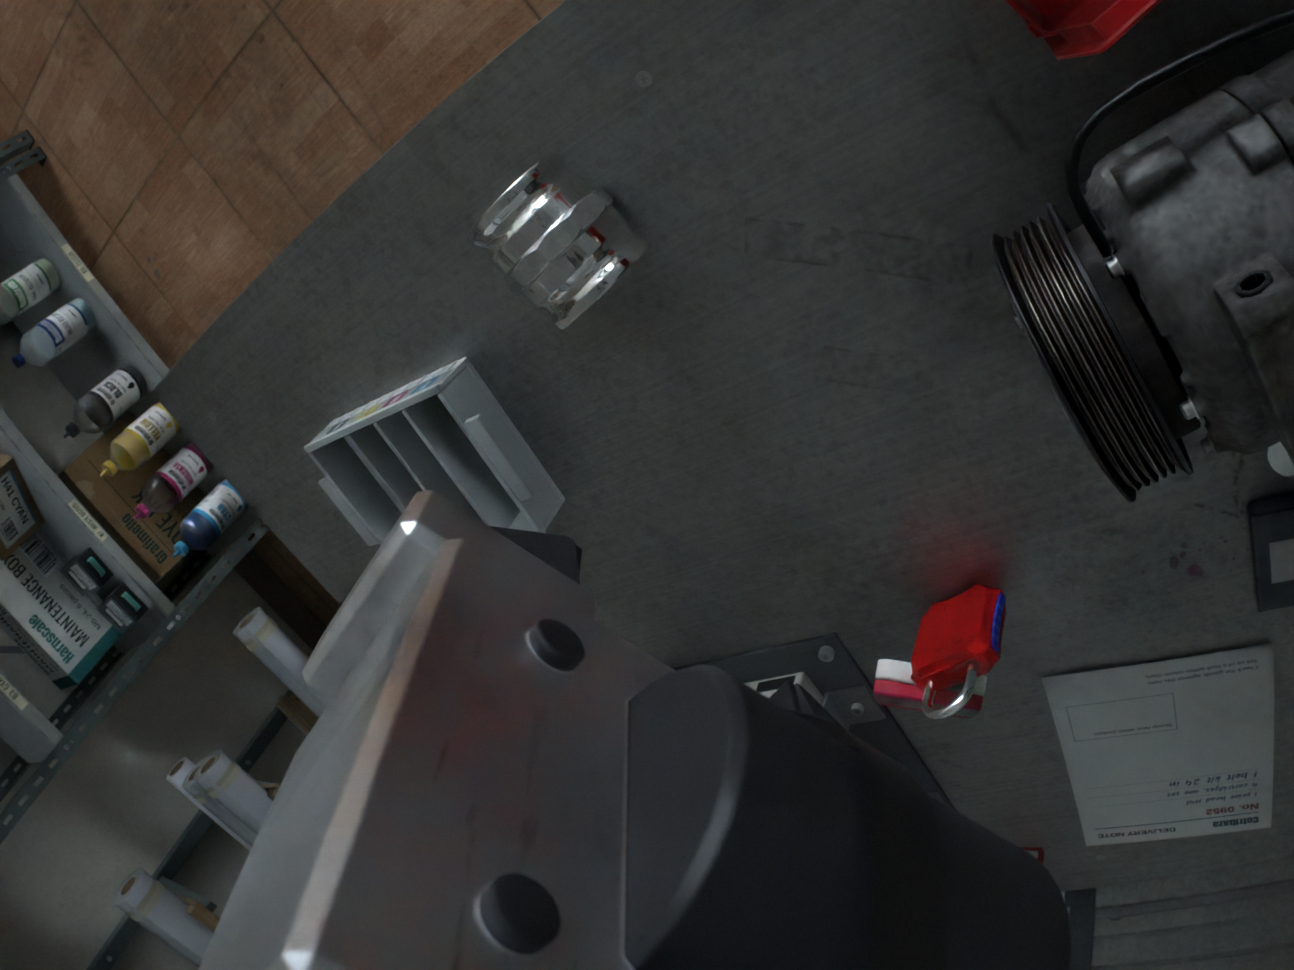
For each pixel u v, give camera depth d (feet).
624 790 0.254
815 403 1.467
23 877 5.359
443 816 0.201
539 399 1.681
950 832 0.251
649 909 0.203
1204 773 1.663
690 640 1.973
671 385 1.551
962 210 1.168
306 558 2.349
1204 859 1.846
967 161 1.120
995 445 1.386
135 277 6.093
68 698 6.034
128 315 6.413
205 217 5.448
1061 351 0.836
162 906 5.020
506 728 0.243
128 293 6.243
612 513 1.805
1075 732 1.726
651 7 1.136
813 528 1.640
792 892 0.207
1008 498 1.440
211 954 0.238
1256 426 0.765
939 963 0.204
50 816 5.697
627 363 1.554
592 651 0.307
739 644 1.923
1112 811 1.845
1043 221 0.919
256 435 2.083
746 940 0.201
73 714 6.115
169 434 6.143
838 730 0.282
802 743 0.237
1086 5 0.829
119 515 6.173
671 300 1.441
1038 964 0.238
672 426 1.608
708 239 1.346
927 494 1.498
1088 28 0.782
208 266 5.733
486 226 1.235
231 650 7.410
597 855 0.224
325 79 4.473
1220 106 0.726
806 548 1.678
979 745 1.861
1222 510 1.285
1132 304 0.806
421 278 1.594
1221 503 1.279
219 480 6.584
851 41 1.074
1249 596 1.360
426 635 0.253
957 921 0.228
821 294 1.337
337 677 0.364
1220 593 1.382
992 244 0.921
